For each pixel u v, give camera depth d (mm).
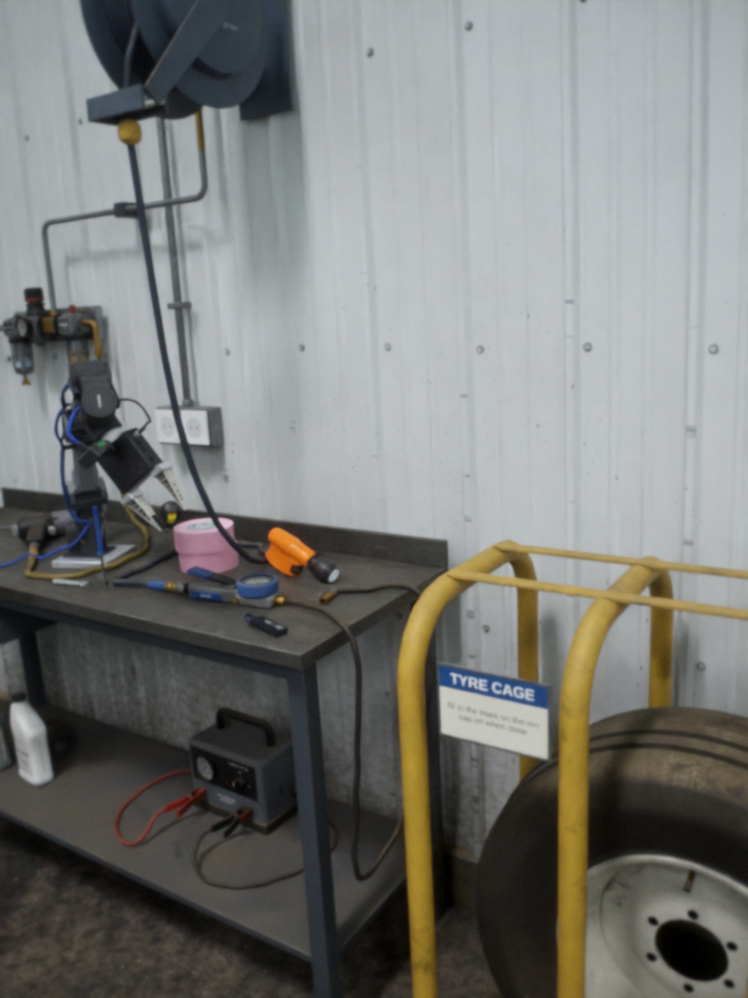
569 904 1242
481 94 1632
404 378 1859
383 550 1916
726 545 1565
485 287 1715
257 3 1687
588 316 1614
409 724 1333
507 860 1440
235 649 1511
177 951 1972
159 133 2027
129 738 2539
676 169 1472
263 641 1492
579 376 1646
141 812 2155
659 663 1565
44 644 2835
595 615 1225
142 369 2305
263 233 1986
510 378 1728
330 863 1607
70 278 2380
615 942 1478
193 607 1682
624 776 1296
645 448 1605
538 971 1466
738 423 1504
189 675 2451
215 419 2133
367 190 1804
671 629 1553
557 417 1692
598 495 1680
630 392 1602
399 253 1800
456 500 1859
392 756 2093
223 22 1606
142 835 2014
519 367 1713
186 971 1909
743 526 1541
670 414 1570
